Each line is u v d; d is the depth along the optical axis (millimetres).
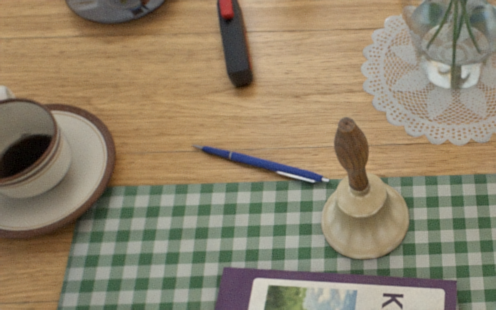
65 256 576
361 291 555
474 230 591
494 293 564
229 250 579
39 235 566
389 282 559
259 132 637
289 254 578
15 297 559
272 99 655
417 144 634
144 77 665
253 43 686
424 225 592
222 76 667
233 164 621
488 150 632
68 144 585
